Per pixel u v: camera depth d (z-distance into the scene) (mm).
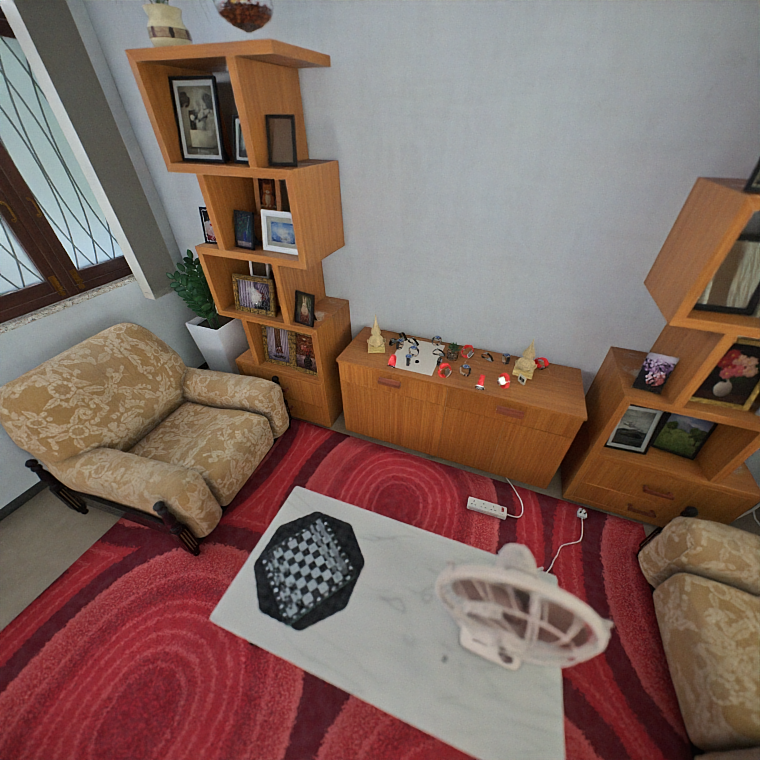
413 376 1805
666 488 1644
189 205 2207
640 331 1665
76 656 1385
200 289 2283
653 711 1262
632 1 1084
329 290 2205
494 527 1826
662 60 1134
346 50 1426
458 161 1518
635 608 1527
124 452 1672
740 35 1049
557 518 1868
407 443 2166
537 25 1189
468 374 1790
